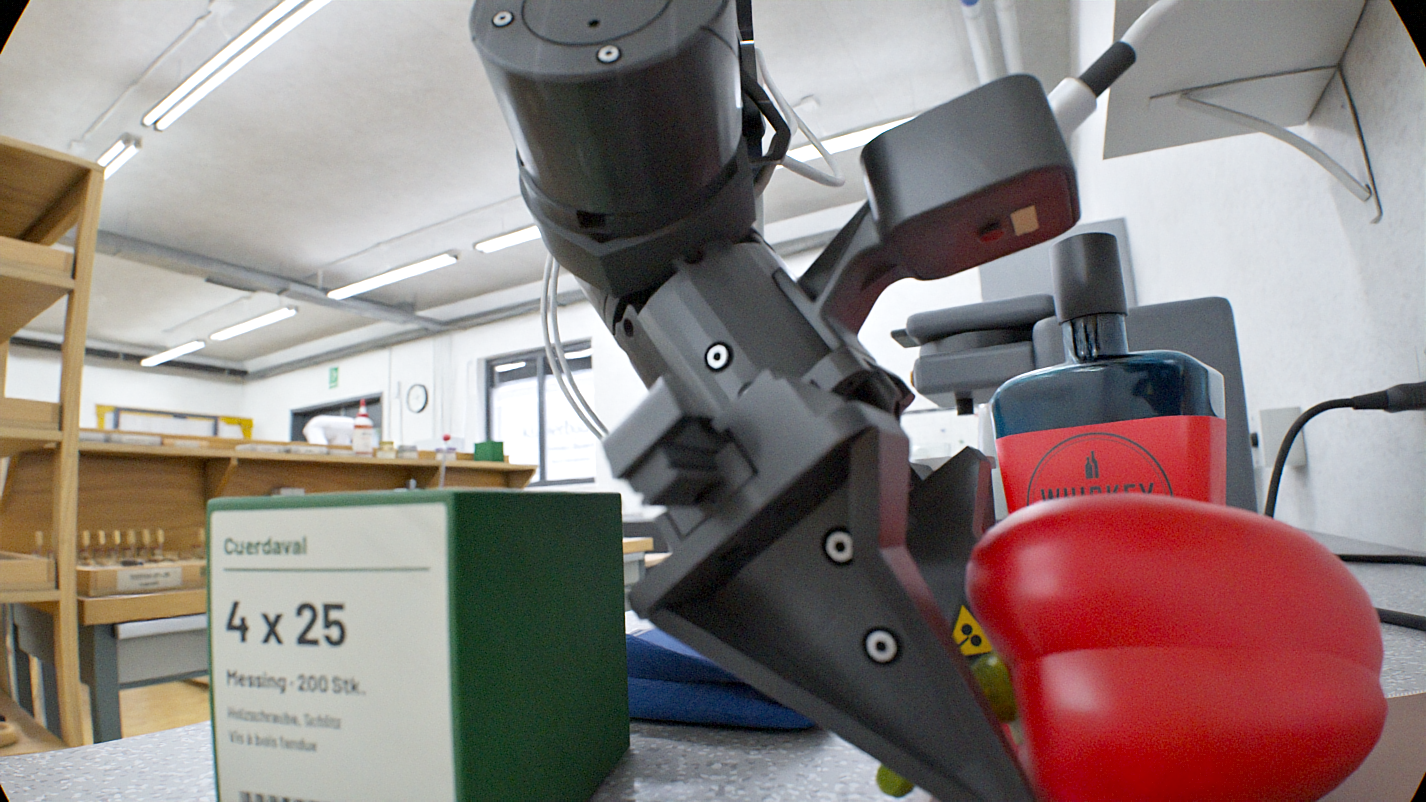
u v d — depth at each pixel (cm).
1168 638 11.6
